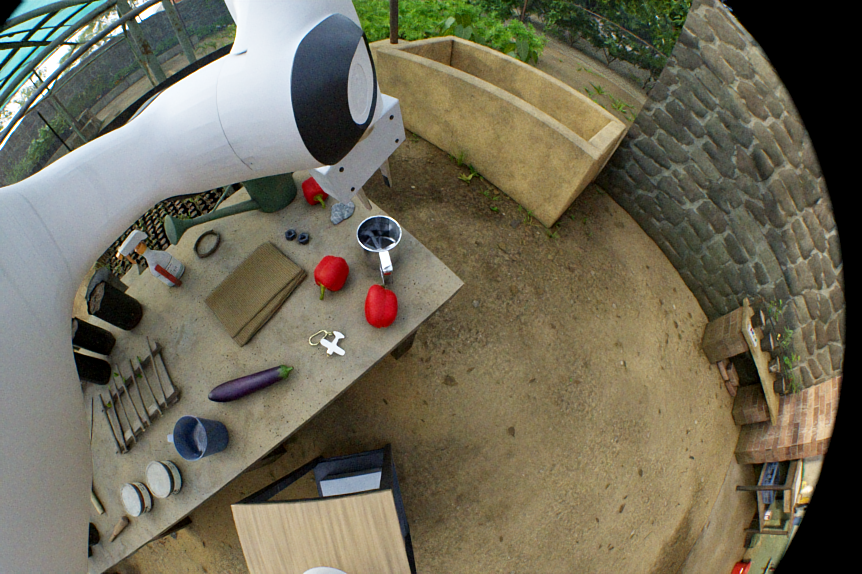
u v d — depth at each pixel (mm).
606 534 933
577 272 1509
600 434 1167
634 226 1613
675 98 650
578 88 2564
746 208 549
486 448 1218
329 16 95
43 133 2815
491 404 1290
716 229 899
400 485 1191
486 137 1506
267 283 656
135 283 728
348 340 618
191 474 523
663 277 1455
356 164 290
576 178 1181
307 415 569
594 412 1213
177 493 501
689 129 704
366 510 473
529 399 1281
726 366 1056
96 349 585
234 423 566
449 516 1120
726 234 824
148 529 461
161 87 368
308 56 90
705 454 924
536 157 1315
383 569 423
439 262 673
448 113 1585
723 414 977
